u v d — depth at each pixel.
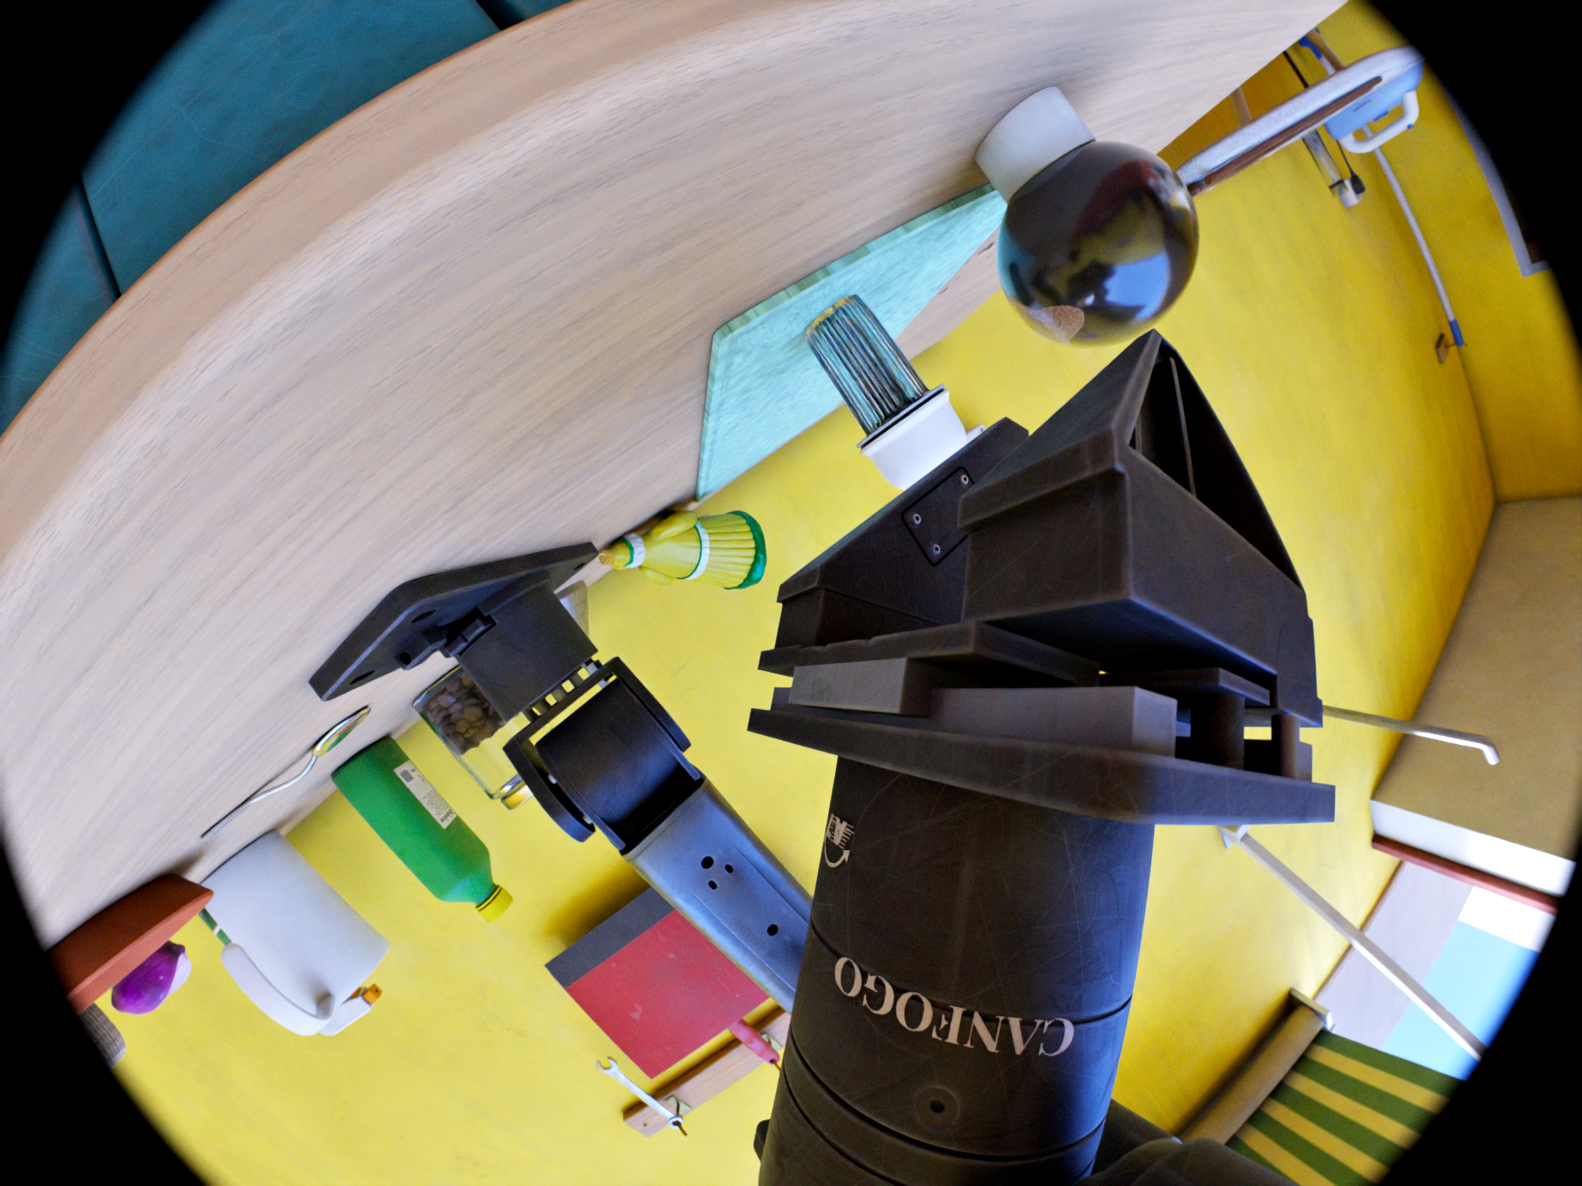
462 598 0.198
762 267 0.138
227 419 0.056
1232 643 0.054
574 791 0.222
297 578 0.106
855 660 0.084
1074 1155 0.053
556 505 0.215
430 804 0.428
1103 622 0.054
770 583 0.624
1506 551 1.098
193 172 0.053
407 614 0.163
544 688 0.237
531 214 0.068
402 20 0.059
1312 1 0.128
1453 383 1.112
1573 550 0.880
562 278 0.087
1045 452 0.060
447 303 0.072
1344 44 0.877
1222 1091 0.943
